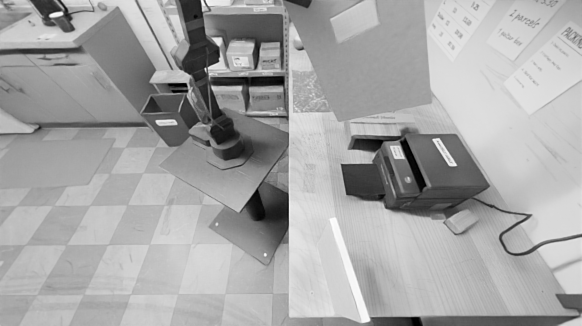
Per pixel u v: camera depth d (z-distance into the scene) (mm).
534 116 587
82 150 1933
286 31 1437
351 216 629
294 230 606
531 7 590
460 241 584
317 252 570
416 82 307
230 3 1316
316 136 823
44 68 1493
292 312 493
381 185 643
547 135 558
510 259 556
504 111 670
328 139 813
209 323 1183
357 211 639
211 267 1352
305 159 757
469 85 800
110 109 1821
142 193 1673
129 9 1682
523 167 616
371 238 591
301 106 925
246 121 978
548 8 551
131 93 1779
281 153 864
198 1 365
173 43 1909
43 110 1826
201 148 883
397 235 595
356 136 710
